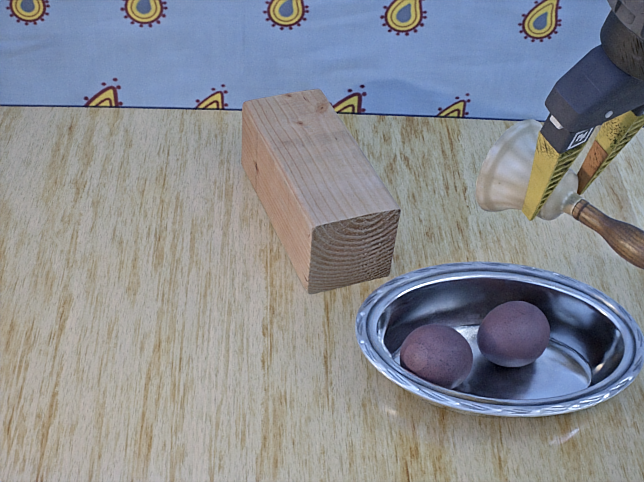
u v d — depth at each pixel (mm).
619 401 852
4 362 843
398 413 831
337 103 1142
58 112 1124
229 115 1137
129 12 1050
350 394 843
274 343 882
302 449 797
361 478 779
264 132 968
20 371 837
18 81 1105
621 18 553
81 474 764
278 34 1076
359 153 952
